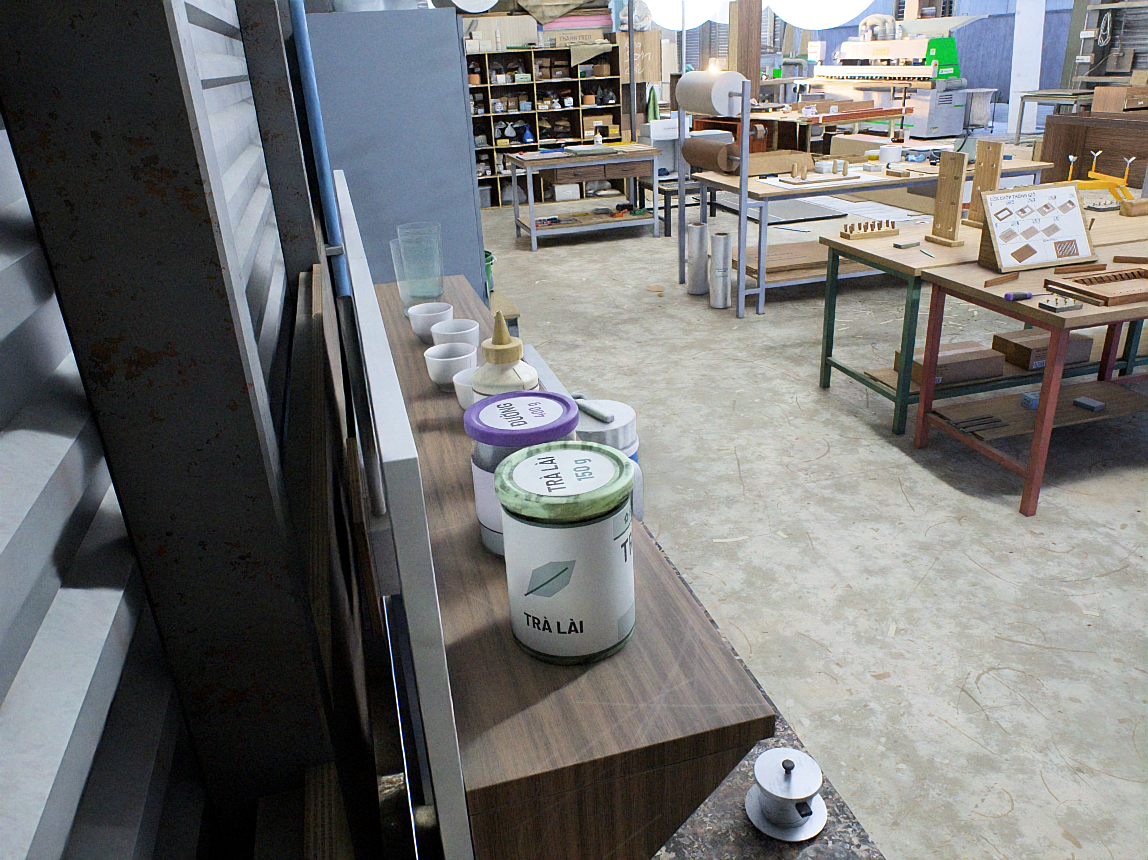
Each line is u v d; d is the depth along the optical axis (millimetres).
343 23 2290
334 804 509
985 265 3501
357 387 926
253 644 495
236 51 1813
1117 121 8717
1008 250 3396
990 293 3149
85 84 372
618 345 5295
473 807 467
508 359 750
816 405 4265
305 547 813
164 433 437
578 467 545
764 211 5468
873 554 3015
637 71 10360
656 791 500
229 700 505
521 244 8278
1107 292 2960
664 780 498
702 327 5541
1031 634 2574
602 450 565
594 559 522
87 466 405
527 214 9814
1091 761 2120
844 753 2186
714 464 3727
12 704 336
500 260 7679
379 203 2487
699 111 5629
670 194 8082
